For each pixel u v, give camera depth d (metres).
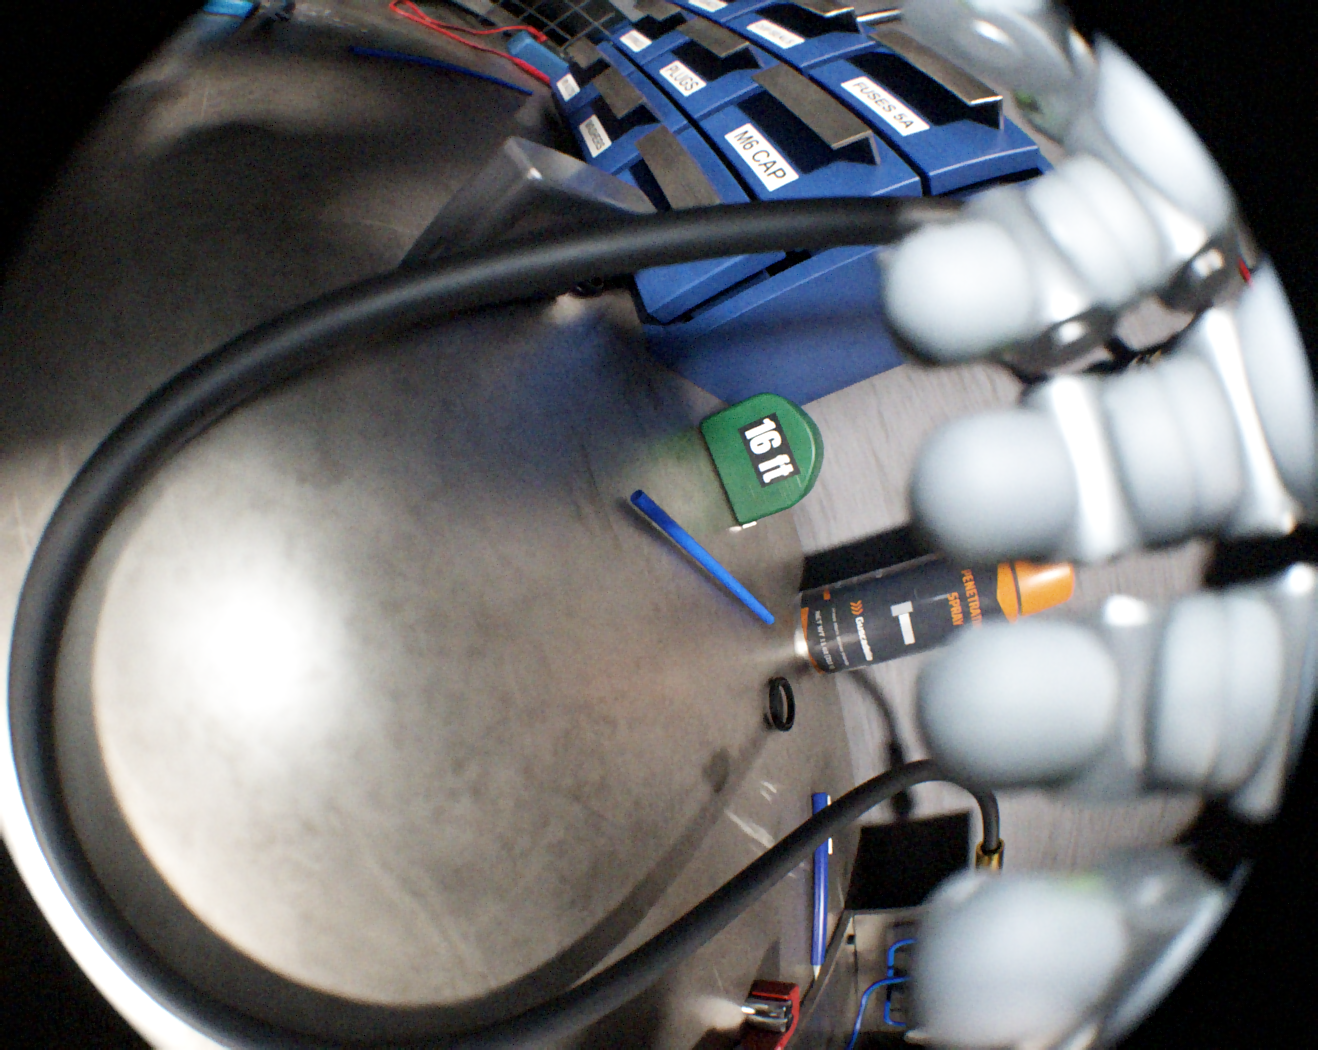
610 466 0.164
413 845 0.067
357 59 0.087
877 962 0.208
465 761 0.085
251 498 0.063
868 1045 0.251
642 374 0.212
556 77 0.255
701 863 0.134
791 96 0.122
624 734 0.127
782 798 0.200
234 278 0.060
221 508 0.057
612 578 0.146
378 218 0.100
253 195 0.060
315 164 0.078
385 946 0.051
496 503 0.115
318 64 0.068
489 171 0.074
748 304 0.194
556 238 0.065
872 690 0.327
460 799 0.080
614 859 0.106
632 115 0.205
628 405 0.190
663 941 0.086
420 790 0.074
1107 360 0.184
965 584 0.218
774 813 0.189
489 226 0.084
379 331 0.063
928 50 0.070
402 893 0.060
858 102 0.122
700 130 0.277
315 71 0.068
